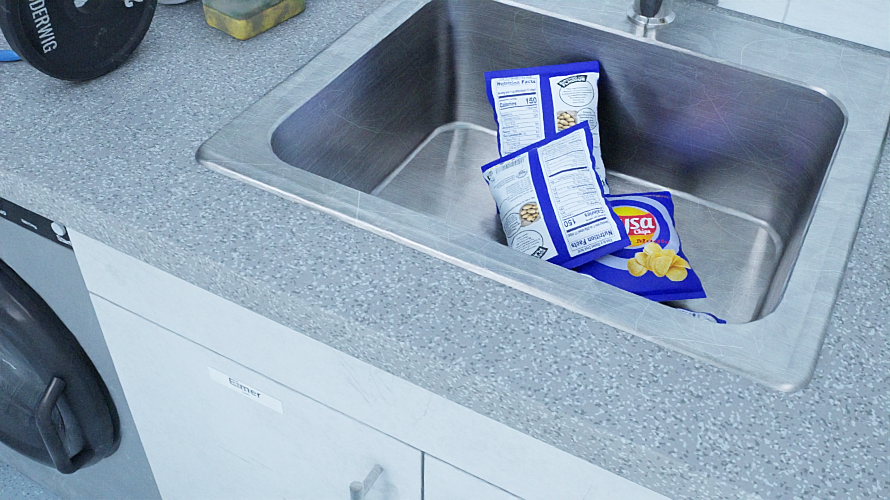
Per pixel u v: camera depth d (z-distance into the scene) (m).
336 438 0.856
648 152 1.034
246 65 0.908
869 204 0.767
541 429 0.620
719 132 0.978
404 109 1.042
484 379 0.619
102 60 0.884
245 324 0.811
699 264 0.956
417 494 0.844
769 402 0.609
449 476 0.796
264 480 0.995
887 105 0.875
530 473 0.732
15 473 1.586
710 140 0.988
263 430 0.921
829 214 0.753
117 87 0.875
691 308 0.909
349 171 0.973
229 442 0.980
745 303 0.915
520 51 1.043
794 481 0.563
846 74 0.919
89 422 1.142
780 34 0.974
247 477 1.012
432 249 0.708
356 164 0.981
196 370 0.914
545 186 0.928
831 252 0.716
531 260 0.703
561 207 0.913
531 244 0.915
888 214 0.758
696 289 0.891
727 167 0.996
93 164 0.784
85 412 1.129
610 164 1.068
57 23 0.825
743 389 0.616
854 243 0.730
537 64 1.042
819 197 0.771
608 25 0.980
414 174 1.059
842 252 0.716
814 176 0.922
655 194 0.996
